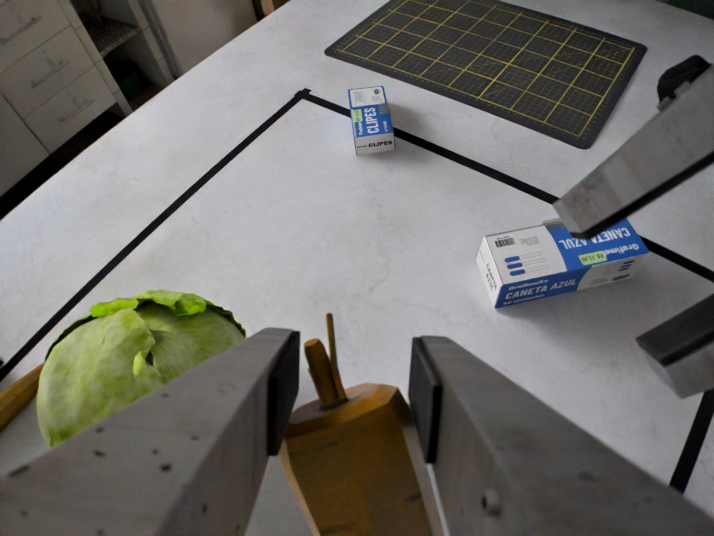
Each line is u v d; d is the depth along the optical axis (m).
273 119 0.648
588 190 0.076
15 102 1.455
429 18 0.753
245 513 0.066
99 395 0.296
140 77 1.993
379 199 0.544
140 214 0.576
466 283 0.470
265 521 0.367
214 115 0.671
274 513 0.370
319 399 0.112
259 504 0.375
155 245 0.544
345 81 0.680
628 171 0.073
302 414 0.102
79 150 1.839
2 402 0.422
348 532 0.089
